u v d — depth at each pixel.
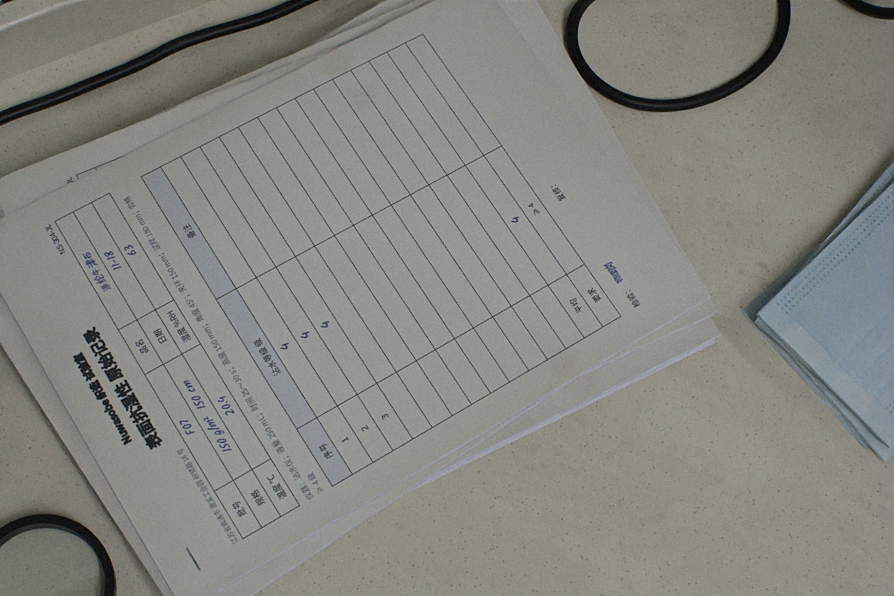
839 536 0.791
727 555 0.781
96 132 0.825
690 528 0.784
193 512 0.710
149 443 0.719
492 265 0.771
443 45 0.813
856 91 0.889
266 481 0.719
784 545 0.786
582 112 0.811
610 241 0.784
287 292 0.754
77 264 0.747
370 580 0.756
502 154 0.794
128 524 0.709
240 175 0.773
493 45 0.817
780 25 0.892
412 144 0.790
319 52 0.811
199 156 0.774
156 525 0.706
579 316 0.767
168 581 0.698
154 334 0.739
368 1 0.873
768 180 0.861
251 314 0.748
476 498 0.777
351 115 0.792
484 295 0.765
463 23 0.819
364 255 0.766
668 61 0.881
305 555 0.714
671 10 0.894
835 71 0.892
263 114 0.787
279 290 0.754
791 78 0.887
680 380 0.812
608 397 0.804
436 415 0.740
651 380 0.810
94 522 0.750
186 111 0.785
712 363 0.818
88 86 0.827
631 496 0.787
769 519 0.790
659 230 0.789
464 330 0.757
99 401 0.724
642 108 0.863
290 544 0.710
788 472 0.801
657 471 0.793
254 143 0.780
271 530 0.712
